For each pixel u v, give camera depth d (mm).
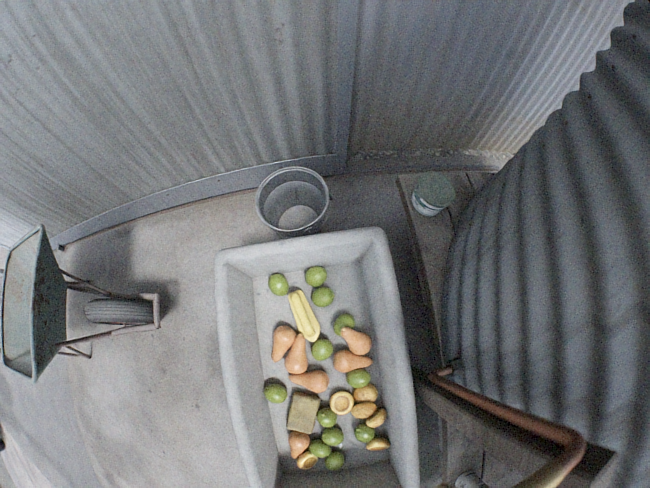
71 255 1053
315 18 368
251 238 1026
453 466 446
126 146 603
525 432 143
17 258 476
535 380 221
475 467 432
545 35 319
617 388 73
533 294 261
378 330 591
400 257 979
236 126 692
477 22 399
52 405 689
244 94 576
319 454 508
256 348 634
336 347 660
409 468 367
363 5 409
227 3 284
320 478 492
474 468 431
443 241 661
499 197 456
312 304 700
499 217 408
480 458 442
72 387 772
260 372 618
